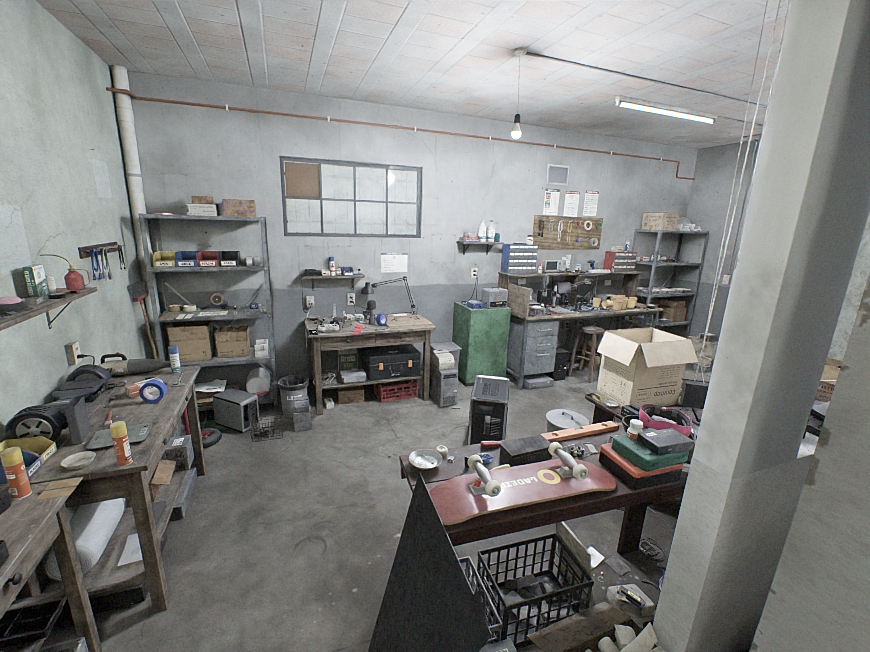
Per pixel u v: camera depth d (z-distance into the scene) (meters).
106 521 1.887
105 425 1.865
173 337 3.337
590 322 5.409
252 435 3.190
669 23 2.108
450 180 4.213
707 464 1.369
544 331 4.336
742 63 2.570
